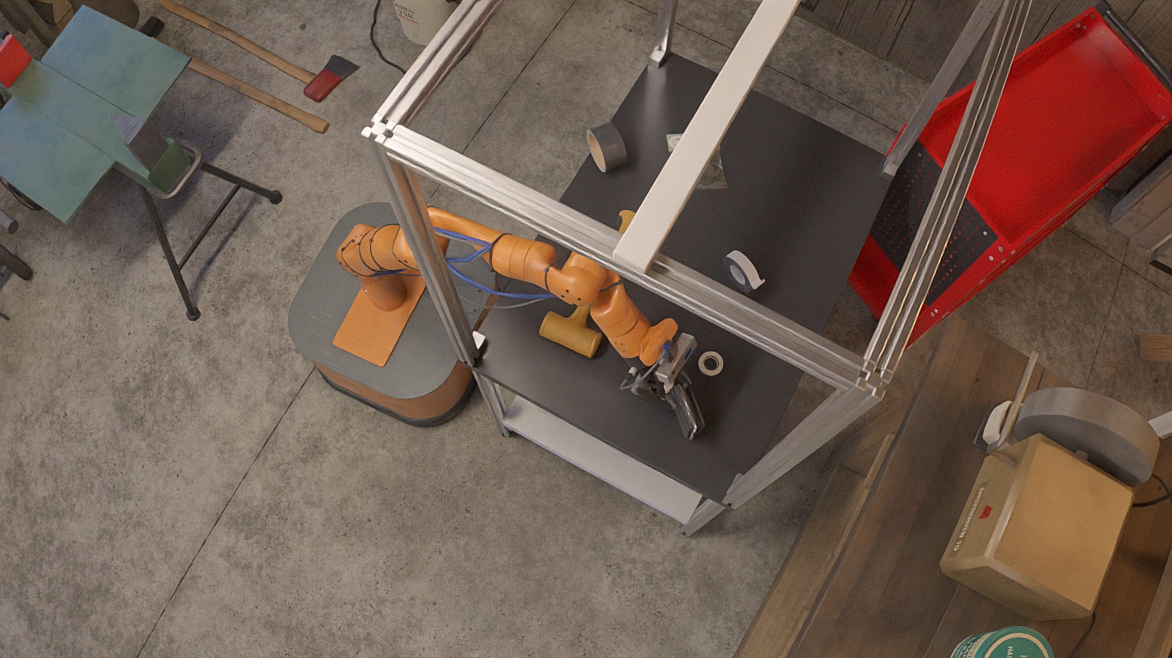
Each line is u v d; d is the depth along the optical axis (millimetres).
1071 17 2145
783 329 844
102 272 2555
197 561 2274
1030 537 1197
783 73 2761
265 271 2549
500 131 2692
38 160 1935
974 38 1378
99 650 2183
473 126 2699
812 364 832
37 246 2589
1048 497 1215
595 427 1667
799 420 2398
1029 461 1237
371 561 2281
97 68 2025
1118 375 2429
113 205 2631
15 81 2027
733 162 1846
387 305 2136
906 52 2677
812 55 2785
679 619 2231
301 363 2458
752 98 1898
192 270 2553
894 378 2434
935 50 2592
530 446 2381
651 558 2283
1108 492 1215
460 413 2411
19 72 2021
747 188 1826
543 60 2777
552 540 2300
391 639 2215
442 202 2615
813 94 2735
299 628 2221
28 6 2602
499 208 903
